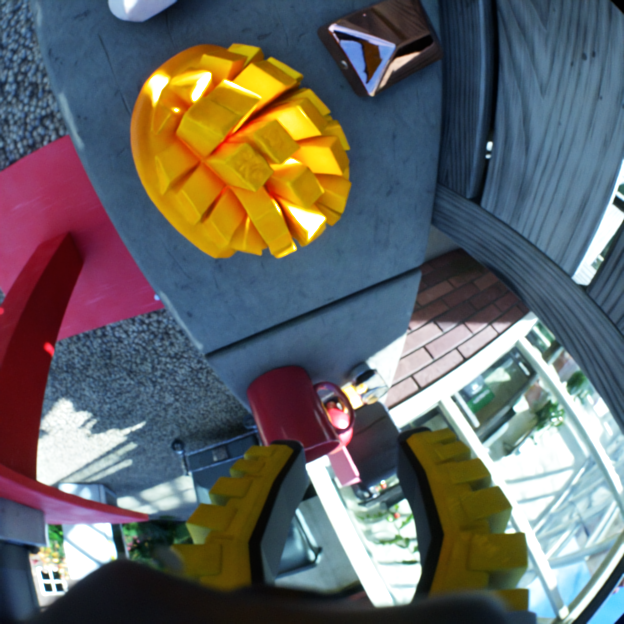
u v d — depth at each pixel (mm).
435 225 238
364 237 210
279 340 259
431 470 59
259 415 269
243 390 299
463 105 133
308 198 98
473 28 76
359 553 531
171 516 3347
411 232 227
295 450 88
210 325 212
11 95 163
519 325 861
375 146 155
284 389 272
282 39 88
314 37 91
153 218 136
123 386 858
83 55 53
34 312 284
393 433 450
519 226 142
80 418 877
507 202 144
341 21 77
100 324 633
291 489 74
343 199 119
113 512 197
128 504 2161
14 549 75
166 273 164
